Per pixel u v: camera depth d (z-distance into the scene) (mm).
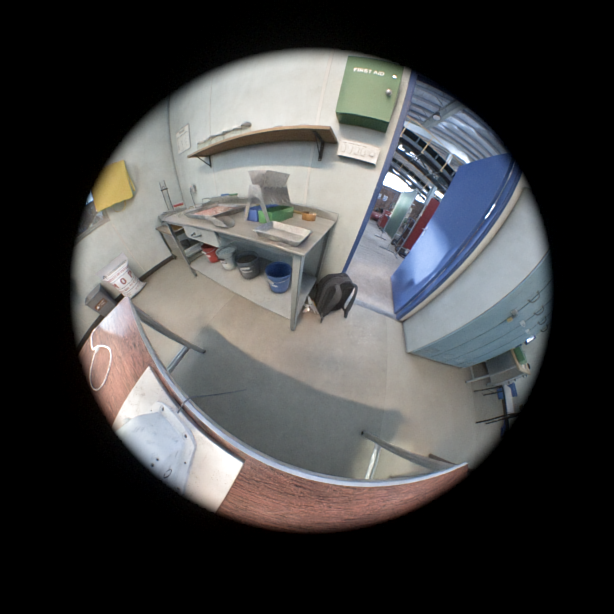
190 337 758
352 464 365
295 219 703
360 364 905
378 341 1081
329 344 1000
